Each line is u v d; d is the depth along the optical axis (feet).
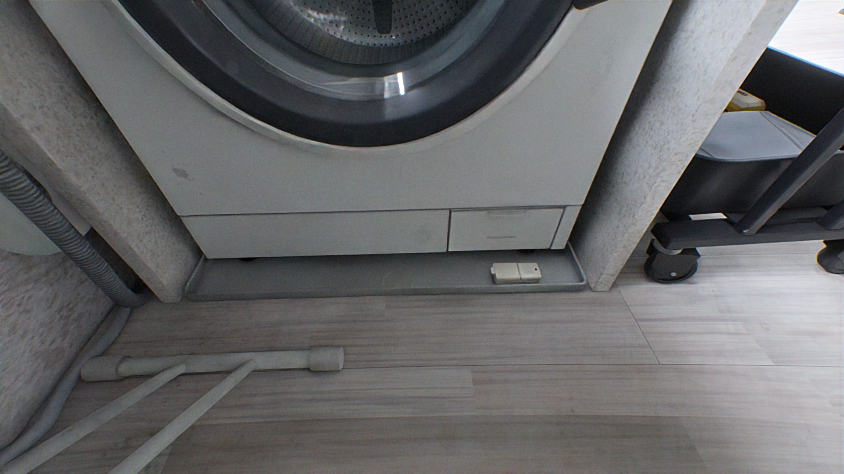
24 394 1.522
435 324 1.786
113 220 1.526
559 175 1.607
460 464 1.367
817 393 1.545
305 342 1.735
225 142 1.470
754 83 2.319
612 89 1.344
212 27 1.119
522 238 1.890
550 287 1.866
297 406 1.528
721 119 2.040
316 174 1.583
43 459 1.021
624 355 1.657
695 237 1.675
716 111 1.208
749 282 1.931
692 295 1.879
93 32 1.202
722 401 1.519
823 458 1.389
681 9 1.279
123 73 1.286
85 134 1.423
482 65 1.163
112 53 1.243
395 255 2.105
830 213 1.663
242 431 1.469
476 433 1.438
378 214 1.761
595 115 1.412
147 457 0.975
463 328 1.767
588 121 1.429
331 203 1.700
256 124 1.271
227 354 1.614
